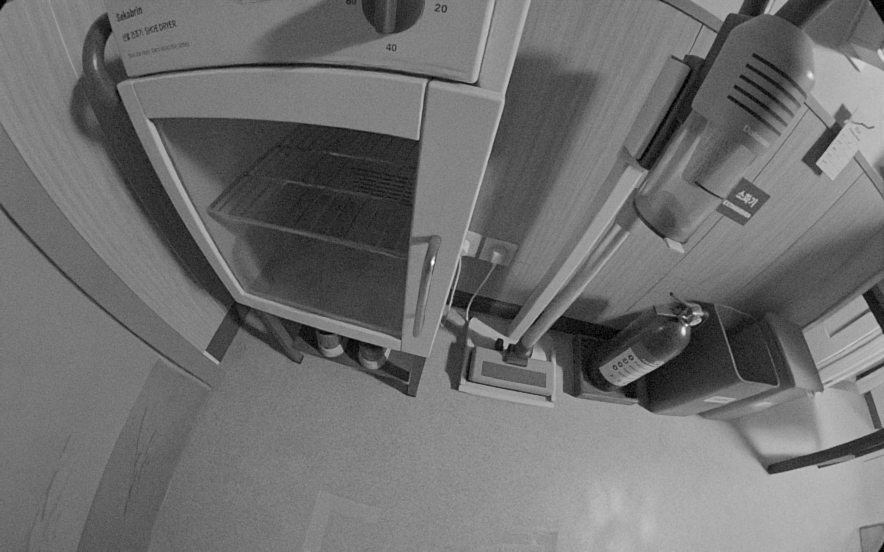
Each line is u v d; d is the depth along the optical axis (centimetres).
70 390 26.1
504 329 94.1
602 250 45.9
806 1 7.6
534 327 70.1
